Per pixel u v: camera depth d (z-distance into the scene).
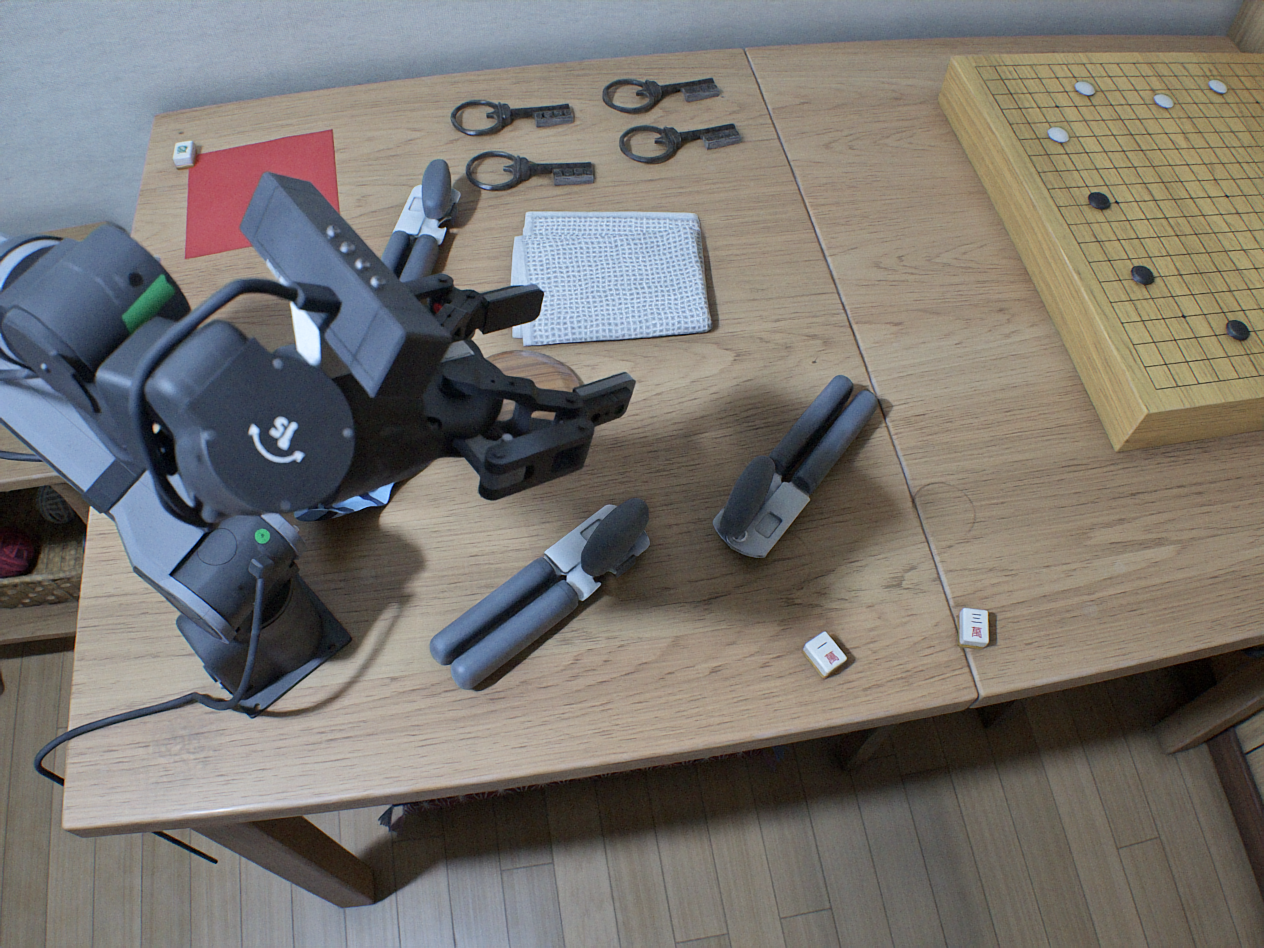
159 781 0.677
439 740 0.699
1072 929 1.313
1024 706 1.490
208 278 0.925
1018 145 0.951
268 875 1.343
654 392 0.861
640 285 0.901
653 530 0.791
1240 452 0.839
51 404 0.583
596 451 0.829
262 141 1.028
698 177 1.003
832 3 1.107
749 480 0.746
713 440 0.836
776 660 0.735
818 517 0.799
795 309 0.913
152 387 0.338
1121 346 0.818
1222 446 0.842
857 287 0.928
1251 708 1.256
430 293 0.522
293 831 0.990
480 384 0.467
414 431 0.439
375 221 0.965
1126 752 1.449
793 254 0.949
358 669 0.726
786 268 0.939
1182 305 0.845
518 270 0.909
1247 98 1.016
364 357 0.367
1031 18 1.159
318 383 0.365
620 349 0.885
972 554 0.783
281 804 0.672
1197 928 1.306
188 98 1.070
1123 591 0.766
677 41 1.124
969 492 0.813
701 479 0.816
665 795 1.417
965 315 0.914
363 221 0.965
